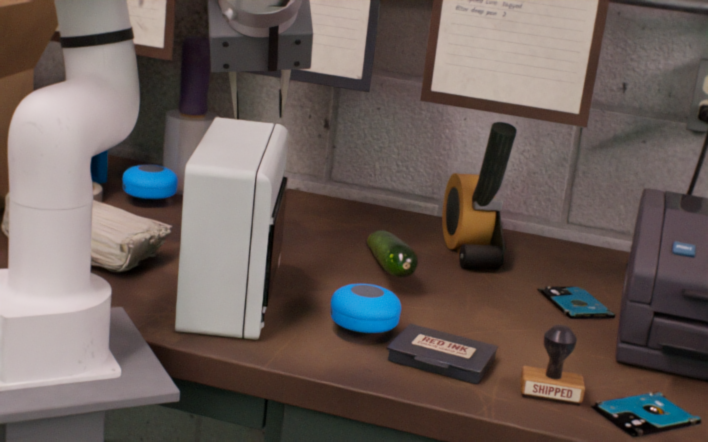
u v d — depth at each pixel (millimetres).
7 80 1562
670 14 1641
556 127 1733
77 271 1071
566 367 1286
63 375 1070
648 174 1712
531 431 1130
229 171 1201
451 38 1450
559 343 1173
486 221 1597
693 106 1620
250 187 1203
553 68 1424
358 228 1702
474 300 1461
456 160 1792
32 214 1036
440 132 1787
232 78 1081
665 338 1242
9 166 1041
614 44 1675
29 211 1036
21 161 1023
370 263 1555
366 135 1824
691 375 1284
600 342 1369
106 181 1790
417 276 1525
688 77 1657
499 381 1230
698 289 1255
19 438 1083
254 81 1854
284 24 993
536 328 1391
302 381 1189
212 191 1205
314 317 1348
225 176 1200
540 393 1191
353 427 1204
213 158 1237
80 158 1034
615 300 1519
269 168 1235
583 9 1394
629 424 1148
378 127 1814
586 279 1589
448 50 1456
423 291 1472
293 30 1003
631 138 1704
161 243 1487
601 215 1749
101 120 1061
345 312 1275
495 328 1376
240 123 1414
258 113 1867
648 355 1291
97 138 1057
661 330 1264
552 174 1755
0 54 1480
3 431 1084
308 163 1866
